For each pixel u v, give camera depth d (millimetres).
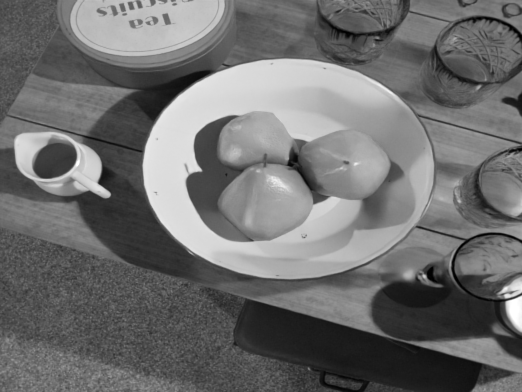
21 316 1398
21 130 704
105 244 678
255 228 606
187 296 1406
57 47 723
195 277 671
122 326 1394
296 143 694
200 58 657
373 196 666
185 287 1410
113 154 698
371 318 662
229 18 647
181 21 647
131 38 643
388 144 658
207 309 1401
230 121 645
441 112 707
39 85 714
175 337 1389
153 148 629
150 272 1417
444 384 970
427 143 623
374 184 609
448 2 734
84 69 718
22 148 614
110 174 693
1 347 1385
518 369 651
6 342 1387
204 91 645
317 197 682
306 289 669
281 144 629
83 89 713
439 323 661
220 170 684
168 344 1386
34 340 1388
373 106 652
